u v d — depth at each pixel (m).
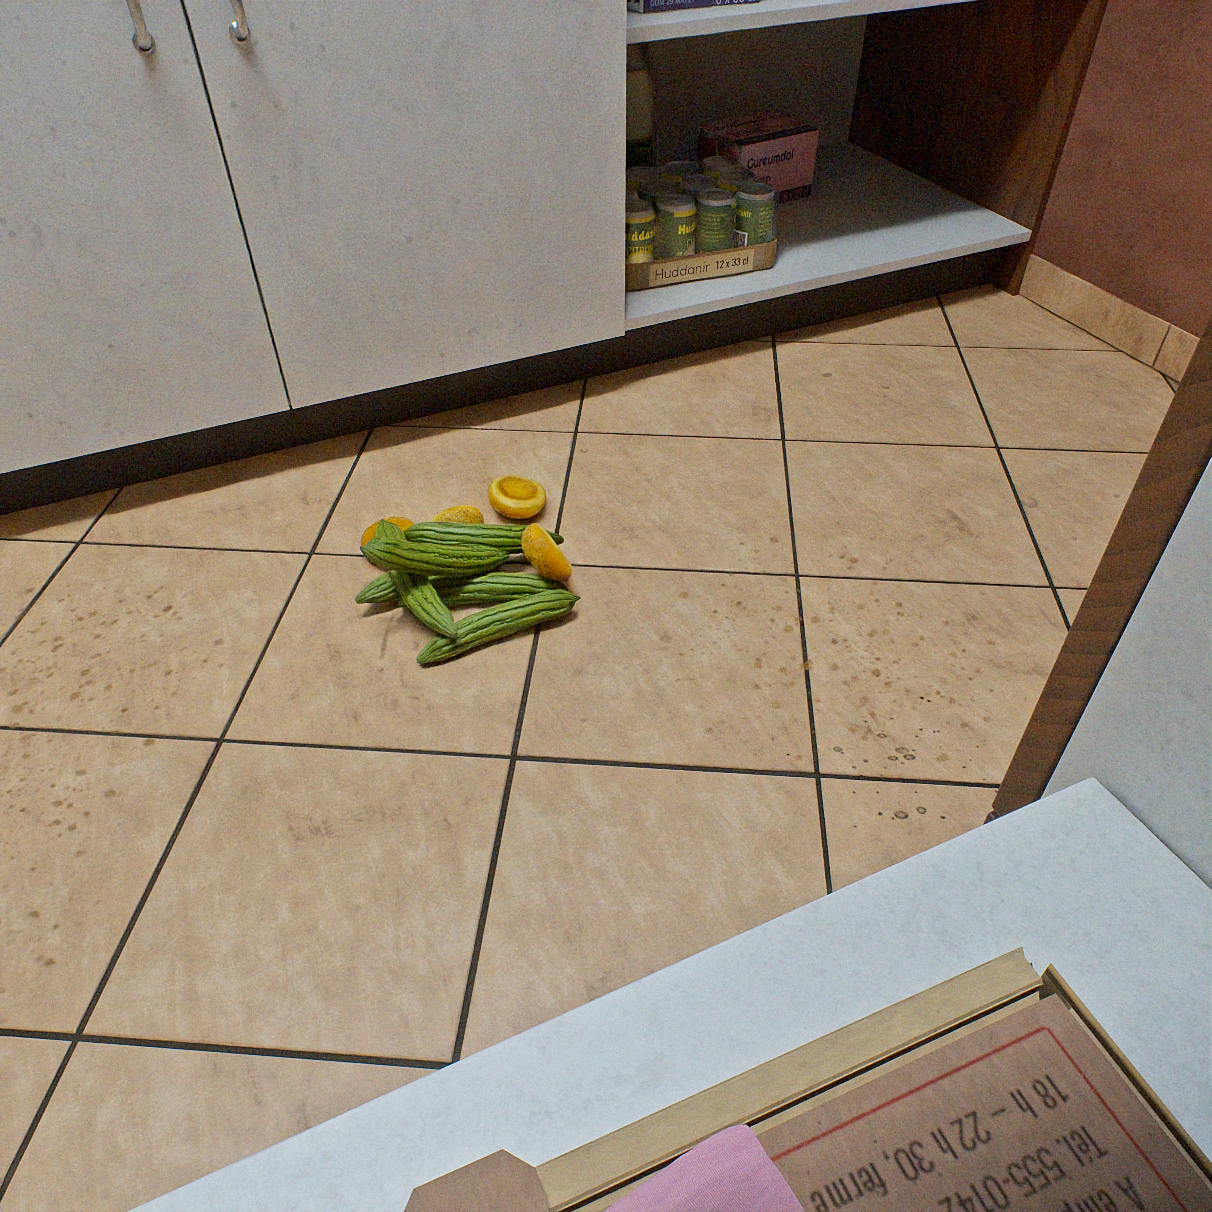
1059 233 1.618
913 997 0.262
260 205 1.093
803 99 1.911
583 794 0.929
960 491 1.291
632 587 1.153
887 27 1.819
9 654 1.077
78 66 0.947
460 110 1.120
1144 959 0.307
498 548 1.139
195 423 1.218
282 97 1.036
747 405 1.460
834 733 0.983
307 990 0.788
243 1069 0.742
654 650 1.074
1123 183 1.486
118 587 1.160
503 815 0.915
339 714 1.008
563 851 0.882
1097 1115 0.236
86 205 1.022
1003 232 1.643
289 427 1.362
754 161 1.664
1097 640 0.344
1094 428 1.403
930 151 1.809
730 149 1.650
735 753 0.965
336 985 0.790
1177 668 0.314
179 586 1.161
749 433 1.402
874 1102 0.238
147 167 1.024
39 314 1.067
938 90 1.749
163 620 1.117
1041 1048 0.247
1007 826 0.344
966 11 1.643
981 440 1.383
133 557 1.202
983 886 0.327
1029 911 0.320
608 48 1.147
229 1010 0.776
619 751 0.968
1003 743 0.972
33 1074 0.741
